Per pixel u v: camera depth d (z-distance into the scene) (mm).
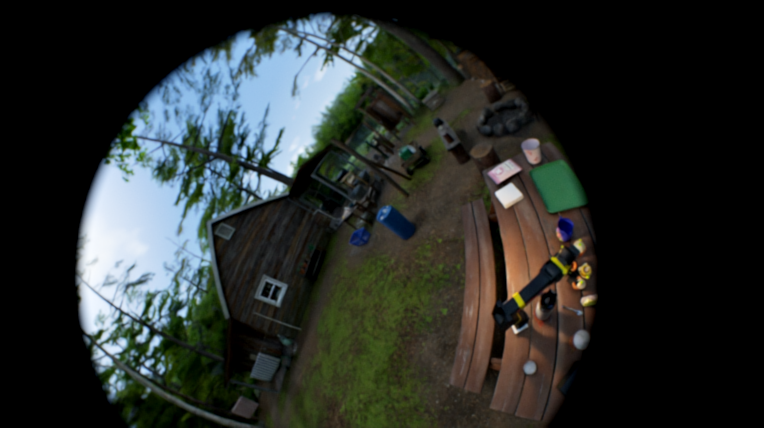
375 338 2413
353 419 1897
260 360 1857
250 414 1696
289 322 5993
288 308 6073
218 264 5009
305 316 5941
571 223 243
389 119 4915
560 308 298
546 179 391
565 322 256
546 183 396
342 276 4493
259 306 5545
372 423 1609
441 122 2003
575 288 234
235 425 3868
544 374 265
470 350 878
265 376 1867
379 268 3117
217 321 13075
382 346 2209
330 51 2771
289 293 6199
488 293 917
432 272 1968
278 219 6451
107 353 1778
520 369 386
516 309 311
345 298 3831
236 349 6050
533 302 445
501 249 1168
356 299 3391
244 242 5622
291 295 6226
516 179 615
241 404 1664
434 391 1242
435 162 2607
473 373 773
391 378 1795
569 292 267
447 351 1355
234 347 6025
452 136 1715
